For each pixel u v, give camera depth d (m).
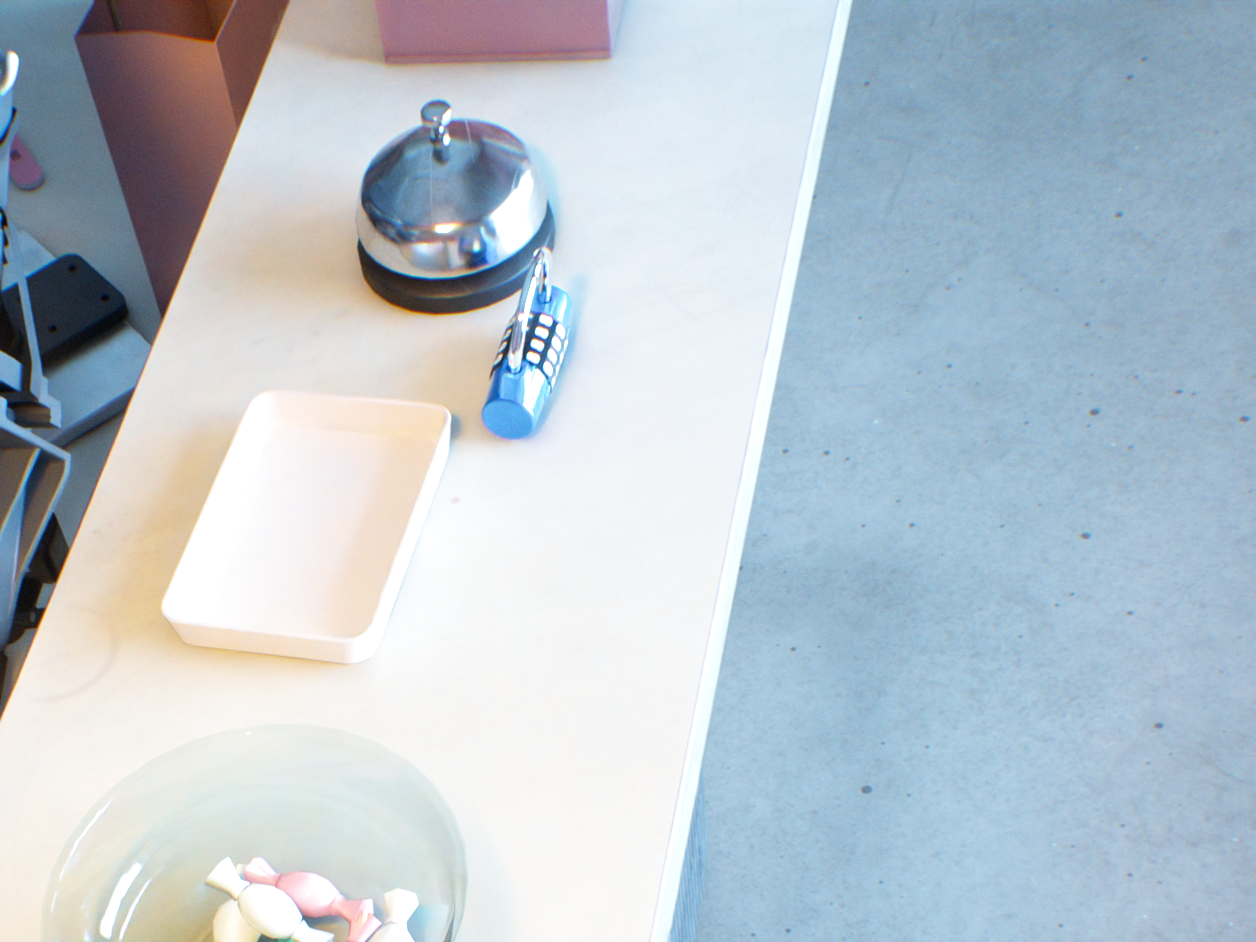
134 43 1.235
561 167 0.956
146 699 0.814
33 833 0.784
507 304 0.910
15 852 0.781
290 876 0.730
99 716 0.812
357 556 0.837
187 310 0.940
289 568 0.839
